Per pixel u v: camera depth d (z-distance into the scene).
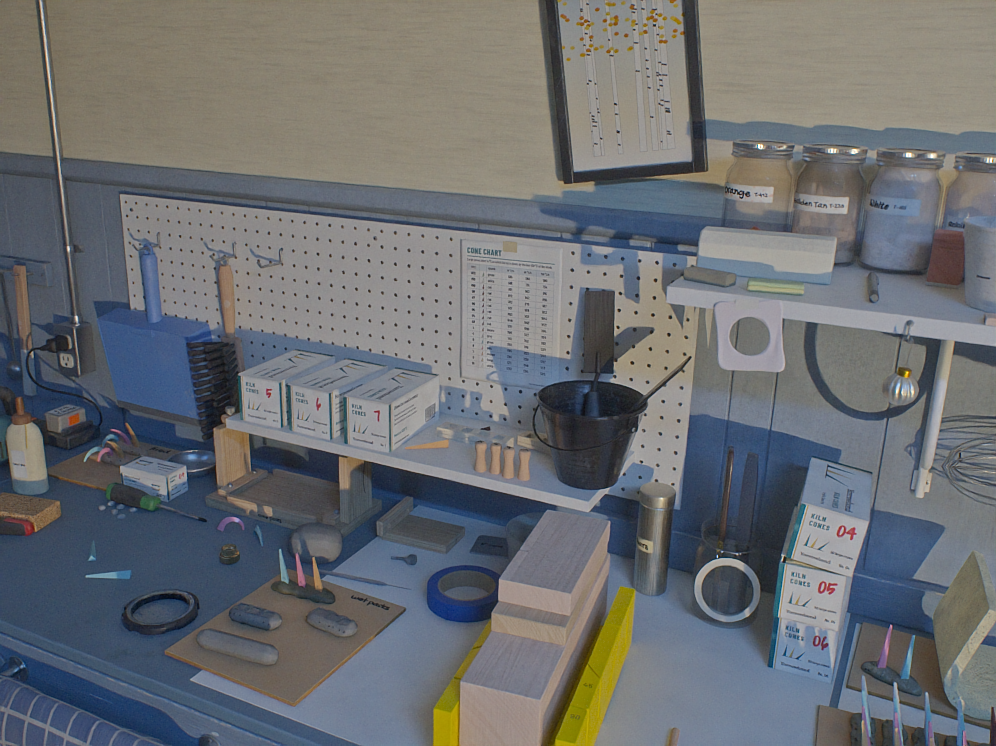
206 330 1.718
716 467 1.396
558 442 1.267
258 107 1.599
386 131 1.502
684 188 1.316
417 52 1.442
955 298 0.997
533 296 1.426
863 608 1.326
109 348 1.796
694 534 1.418
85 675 1.208
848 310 0.942
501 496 1.547
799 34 1.201
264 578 1.388
